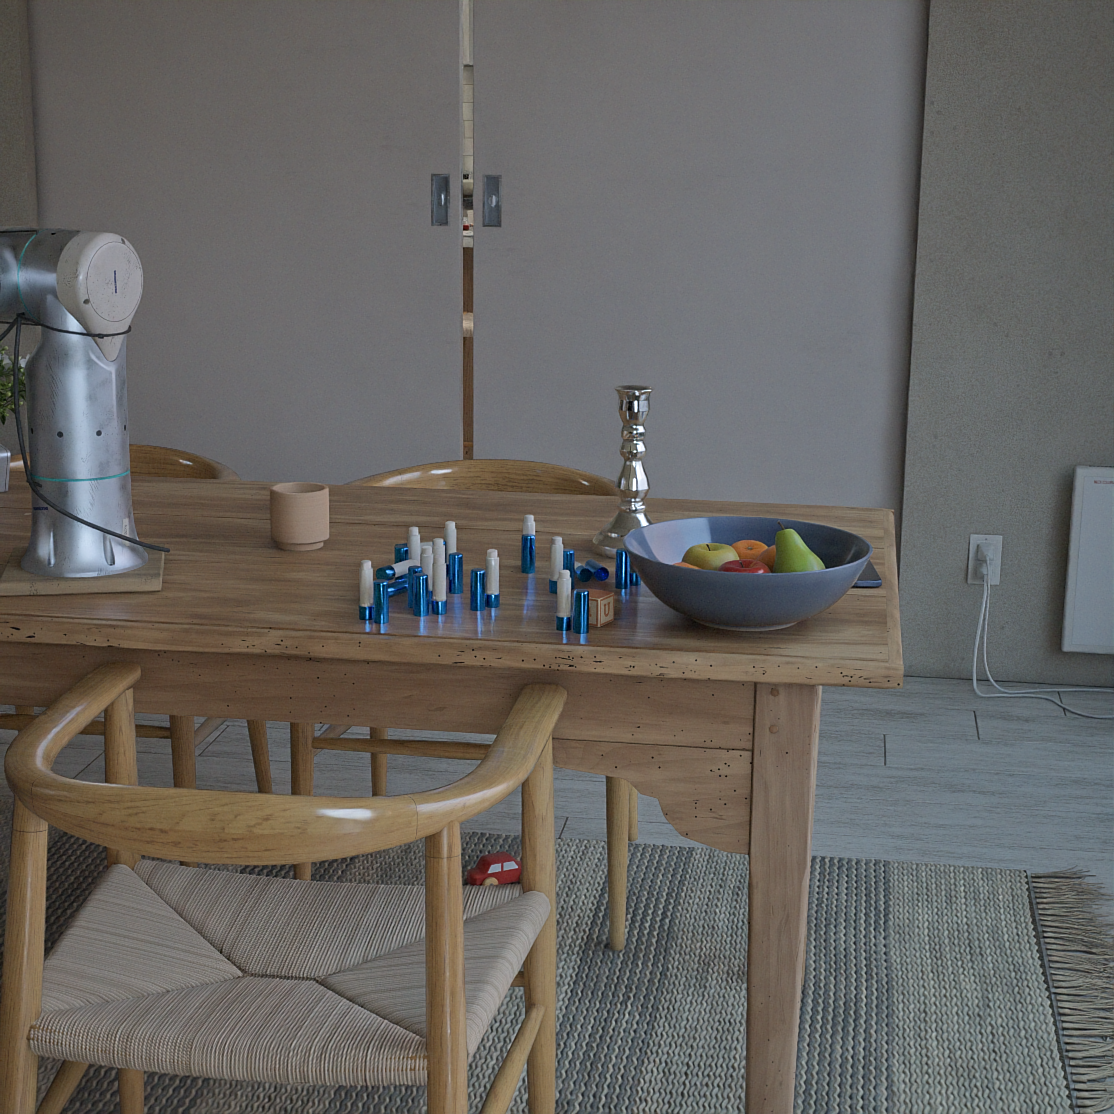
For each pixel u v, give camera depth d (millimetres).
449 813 1918
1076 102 4361
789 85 4513
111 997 2081
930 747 4224
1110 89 4343
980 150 4416
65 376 2406
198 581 2504
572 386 4756
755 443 4721
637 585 2507
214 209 4788
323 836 1874
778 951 2350
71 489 2440
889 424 4661
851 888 3465
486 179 4683
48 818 1937
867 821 3797
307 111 4697
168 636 2304
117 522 2477
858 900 3411
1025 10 4332
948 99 4400
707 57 4526
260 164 4744
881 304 4598
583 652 2232
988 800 3915
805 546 2307
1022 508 4590
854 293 4602
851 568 2258
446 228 4712
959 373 4539
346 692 2360
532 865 2309
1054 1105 2732
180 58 4713
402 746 3173
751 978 2367
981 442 4569
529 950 2229
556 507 2960
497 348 4762
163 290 4856
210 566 2581
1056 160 4396
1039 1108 2730
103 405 2432
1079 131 4374
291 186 4745
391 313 4782
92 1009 2035
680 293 4663
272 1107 2707
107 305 2397
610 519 2883
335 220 4749
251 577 2527
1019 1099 2750
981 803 3898
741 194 4588
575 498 3025
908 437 4592
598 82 4577
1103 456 4534
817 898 3417
